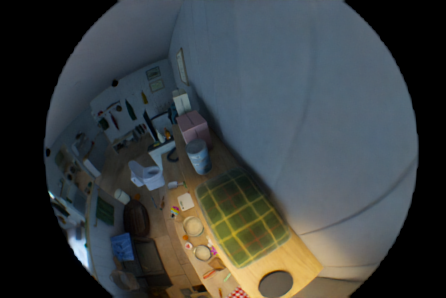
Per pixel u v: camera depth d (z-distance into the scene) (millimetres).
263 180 313
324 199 134
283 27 74
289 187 214
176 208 963
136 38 373
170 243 1319
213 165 434
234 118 320
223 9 112
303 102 120
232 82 244
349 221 85
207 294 613
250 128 268
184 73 694
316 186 146
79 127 1538
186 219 847
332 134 99
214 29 180
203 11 155
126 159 2779
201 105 620
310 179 155
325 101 91
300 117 136
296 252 195
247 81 198
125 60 733
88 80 370
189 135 394
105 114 2186
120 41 260
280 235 211
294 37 75
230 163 436
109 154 3081
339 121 84
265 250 195
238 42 154
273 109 176
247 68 178
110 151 3219
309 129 129
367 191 61
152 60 1794
